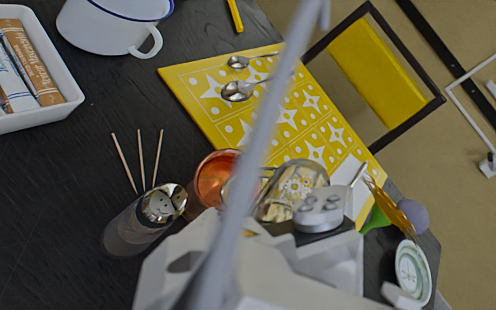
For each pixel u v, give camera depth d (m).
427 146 1.368
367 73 0.967
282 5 1.433
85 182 0.268
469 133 1.301
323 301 0.066
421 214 0.550
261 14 0.635
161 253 0.091
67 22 0.311
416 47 1.291
